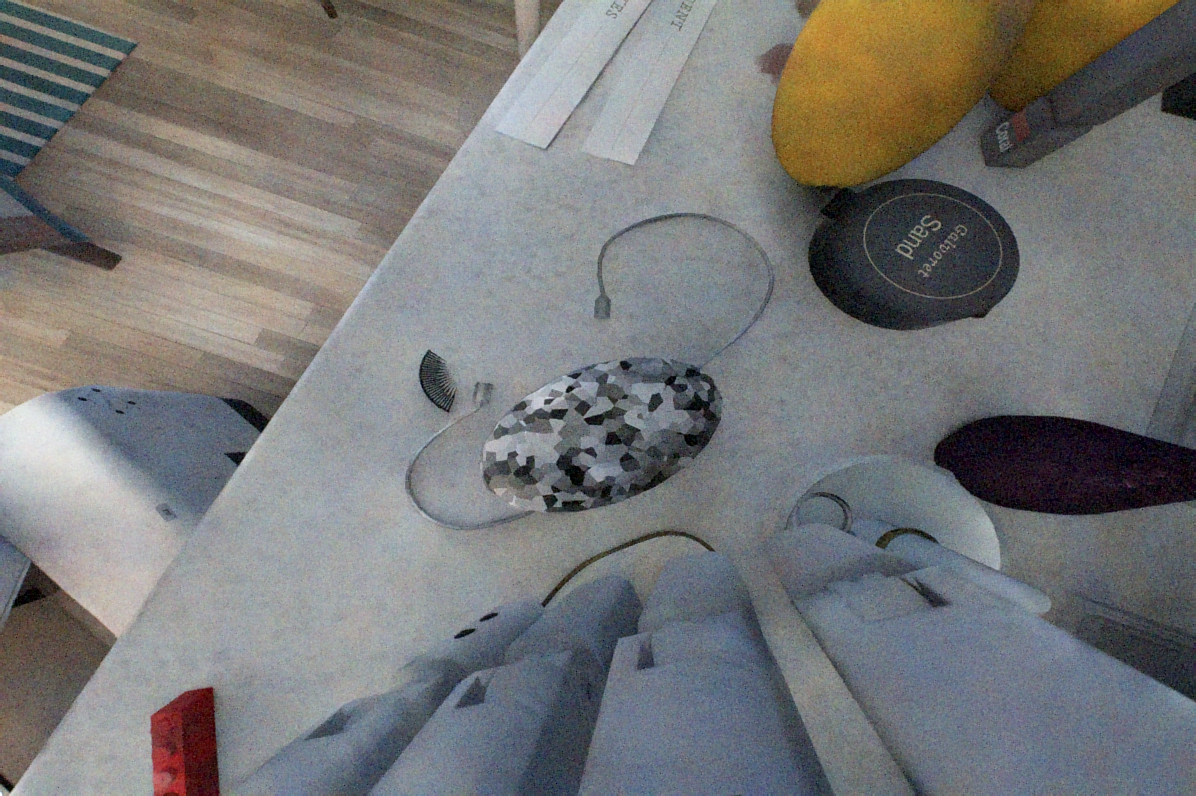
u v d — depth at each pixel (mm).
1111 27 122
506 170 142
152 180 889
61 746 108
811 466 135
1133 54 117
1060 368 147
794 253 146
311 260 889
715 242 144
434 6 1008
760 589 128
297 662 115
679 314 139
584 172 145
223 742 111
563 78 148
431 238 137
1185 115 168
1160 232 160
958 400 142
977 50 96
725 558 67
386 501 123
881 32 97
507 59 1001
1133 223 159
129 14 943
